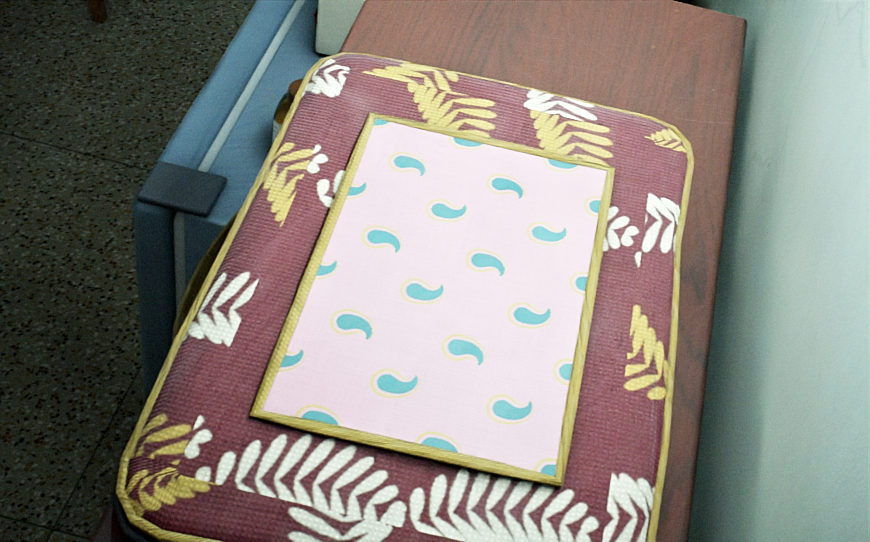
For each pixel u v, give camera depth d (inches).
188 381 25.06
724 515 27.64
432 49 40.09
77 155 126.91
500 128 31.97
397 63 33.14
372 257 28.09
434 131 31.34
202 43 142.27
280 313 26.68
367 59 33.08
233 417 24.67
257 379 25.41
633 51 41.76
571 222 29.90
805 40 32.91
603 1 43.51
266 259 27.68
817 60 30.30
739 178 39.21
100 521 26.92
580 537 24.09
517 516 24.24
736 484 27.15
